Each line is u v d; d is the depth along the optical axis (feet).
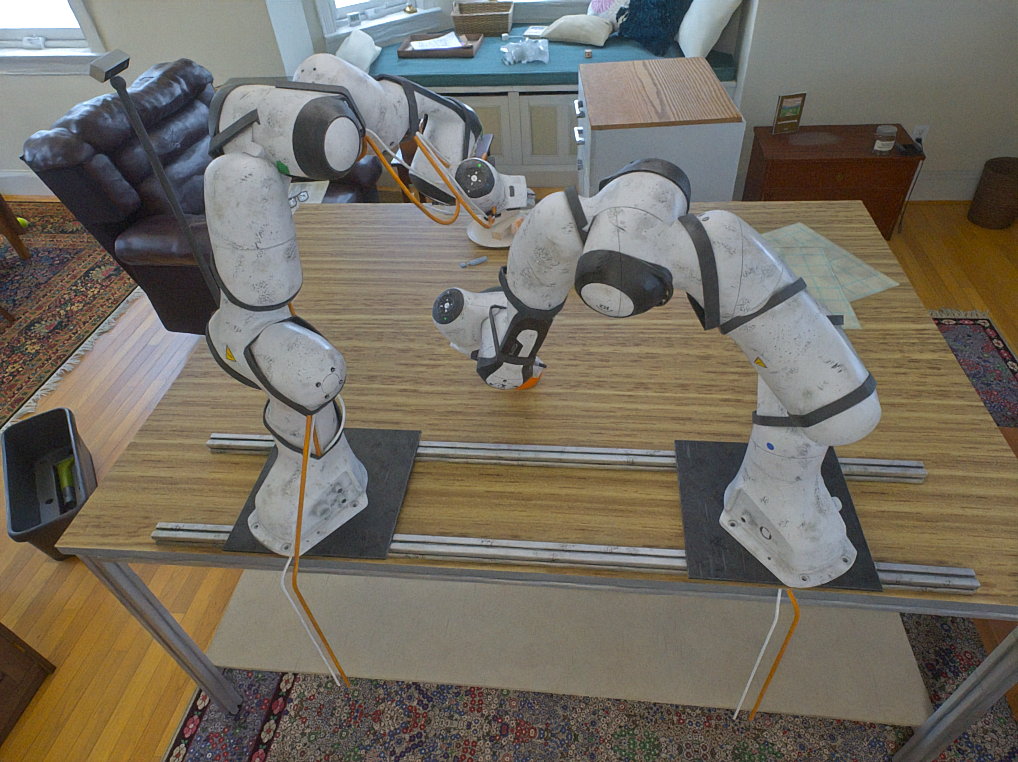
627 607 5.572
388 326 5.386
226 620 5.705
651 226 2.535
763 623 5.407
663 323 5.206
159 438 4.583
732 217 2.484
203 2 10.876
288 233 2.899
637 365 4.855
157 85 8.818
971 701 4.196
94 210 8.385
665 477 4.073
